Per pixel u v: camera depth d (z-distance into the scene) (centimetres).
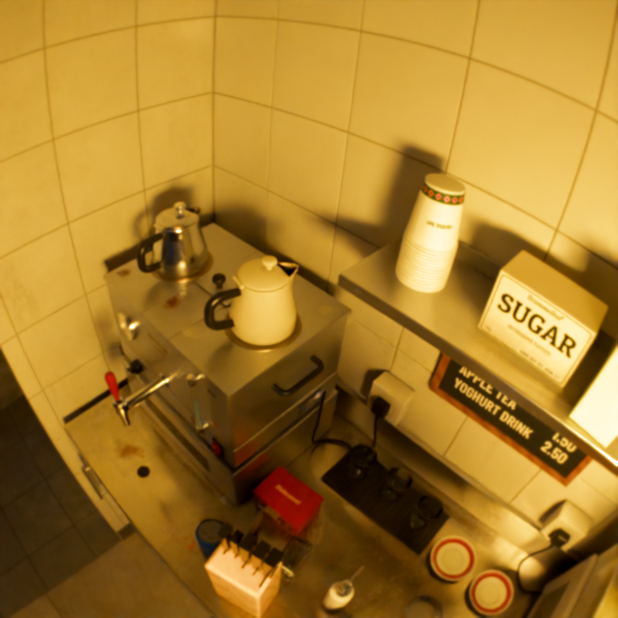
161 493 97.3
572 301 49.6
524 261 54.7
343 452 109.8
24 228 76.6
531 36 42.9
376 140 71.5
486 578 85.1
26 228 77.0
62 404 109.7
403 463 108.4
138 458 103.2
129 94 77.5
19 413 207.8
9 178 67.8
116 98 75.9
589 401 45.6
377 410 95.8
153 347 85.4
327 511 98.1
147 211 100.0
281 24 69.8
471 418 85.1
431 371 89.7
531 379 53.3
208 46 83.2
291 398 88.0
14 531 161.0
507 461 85.2
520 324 53.7
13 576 145.0
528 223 59.7
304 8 64.4
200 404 81.3
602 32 34.9
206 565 66.2
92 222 89.6
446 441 96.1
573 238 55.2
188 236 84.8
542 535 83.8
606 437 44.9
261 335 75.6
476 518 97.6
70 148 75.0
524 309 52.3
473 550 90.0
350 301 96.9
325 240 93.0
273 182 95.0
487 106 54.4
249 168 98.1
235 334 78.4
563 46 40.5
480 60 50.7
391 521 96.1
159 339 80.5
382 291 63.2
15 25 48.7
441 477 100.4
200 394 78.6
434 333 58.0
